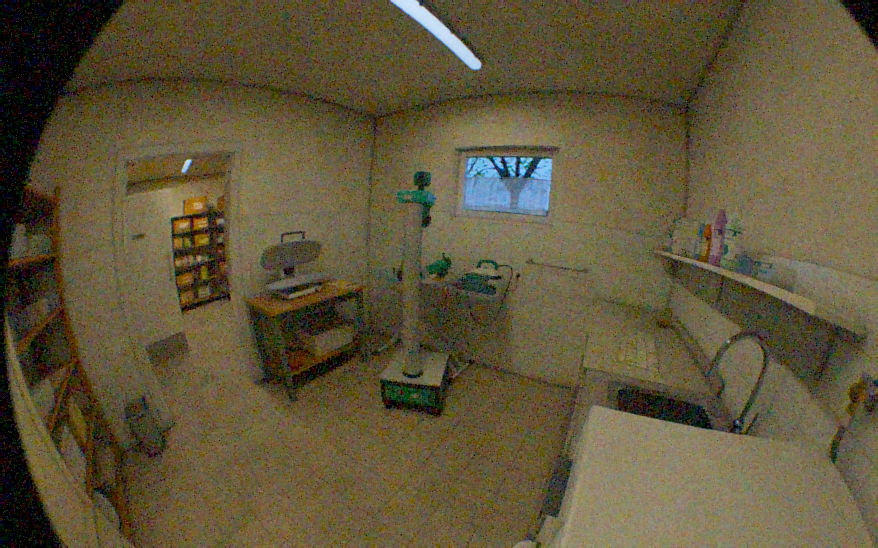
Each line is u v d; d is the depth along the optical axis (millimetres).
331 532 976
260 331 1926
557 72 1476
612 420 376
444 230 2609
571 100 1771
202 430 1255
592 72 1366
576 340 2366
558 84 1664
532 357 2593
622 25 767
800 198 384
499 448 1749
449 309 2836
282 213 1959
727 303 922
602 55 1121
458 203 2582
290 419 1688
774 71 282
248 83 1106
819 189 285
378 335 3310
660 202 1753
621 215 1924
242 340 1849
